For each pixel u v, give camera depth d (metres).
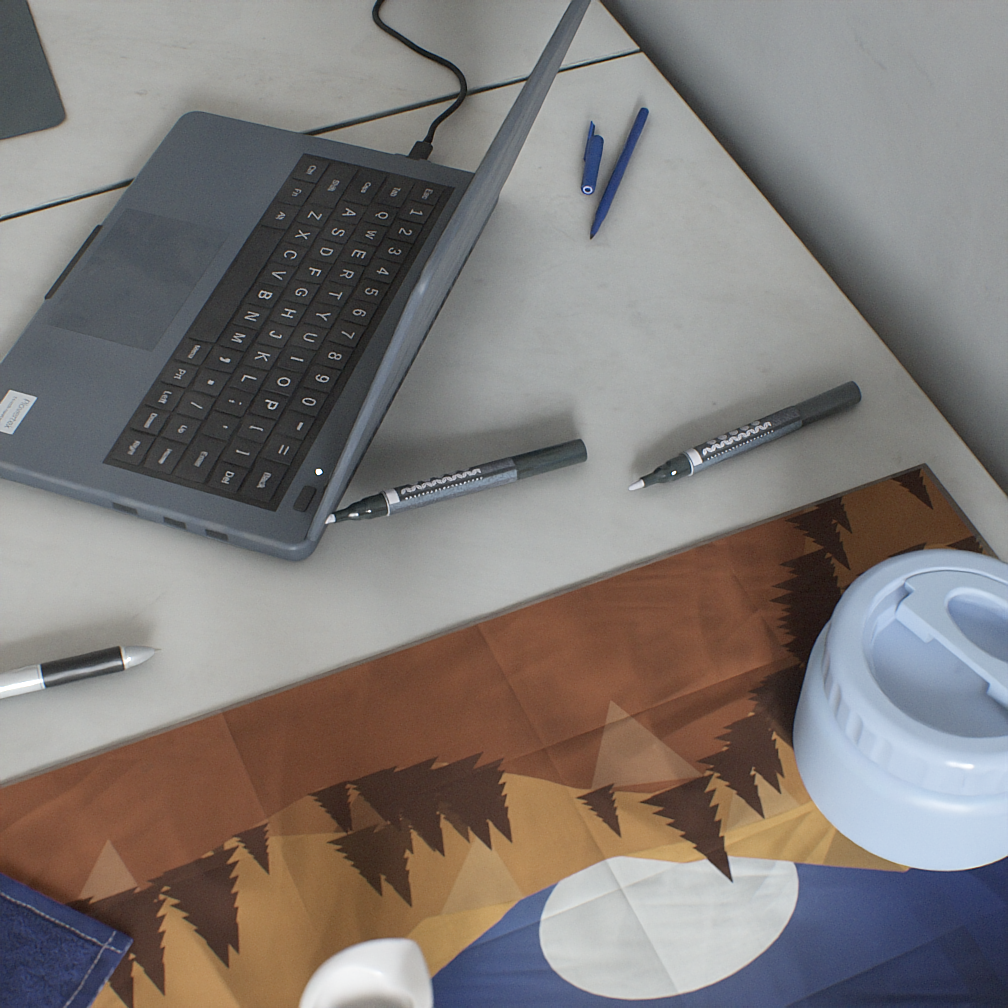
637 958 0.830
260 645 0.941
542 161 1.198
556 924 0.840
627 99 1.244
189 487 0.988
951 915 0.846
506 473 1.001
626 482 1.018
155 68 1.258
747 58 1.197
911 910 0.847
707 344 1.090
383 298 1.087
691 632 0.950
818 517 1.003
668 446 1.036
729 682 0.930
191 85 1.246
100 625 0.947
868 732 0.812
